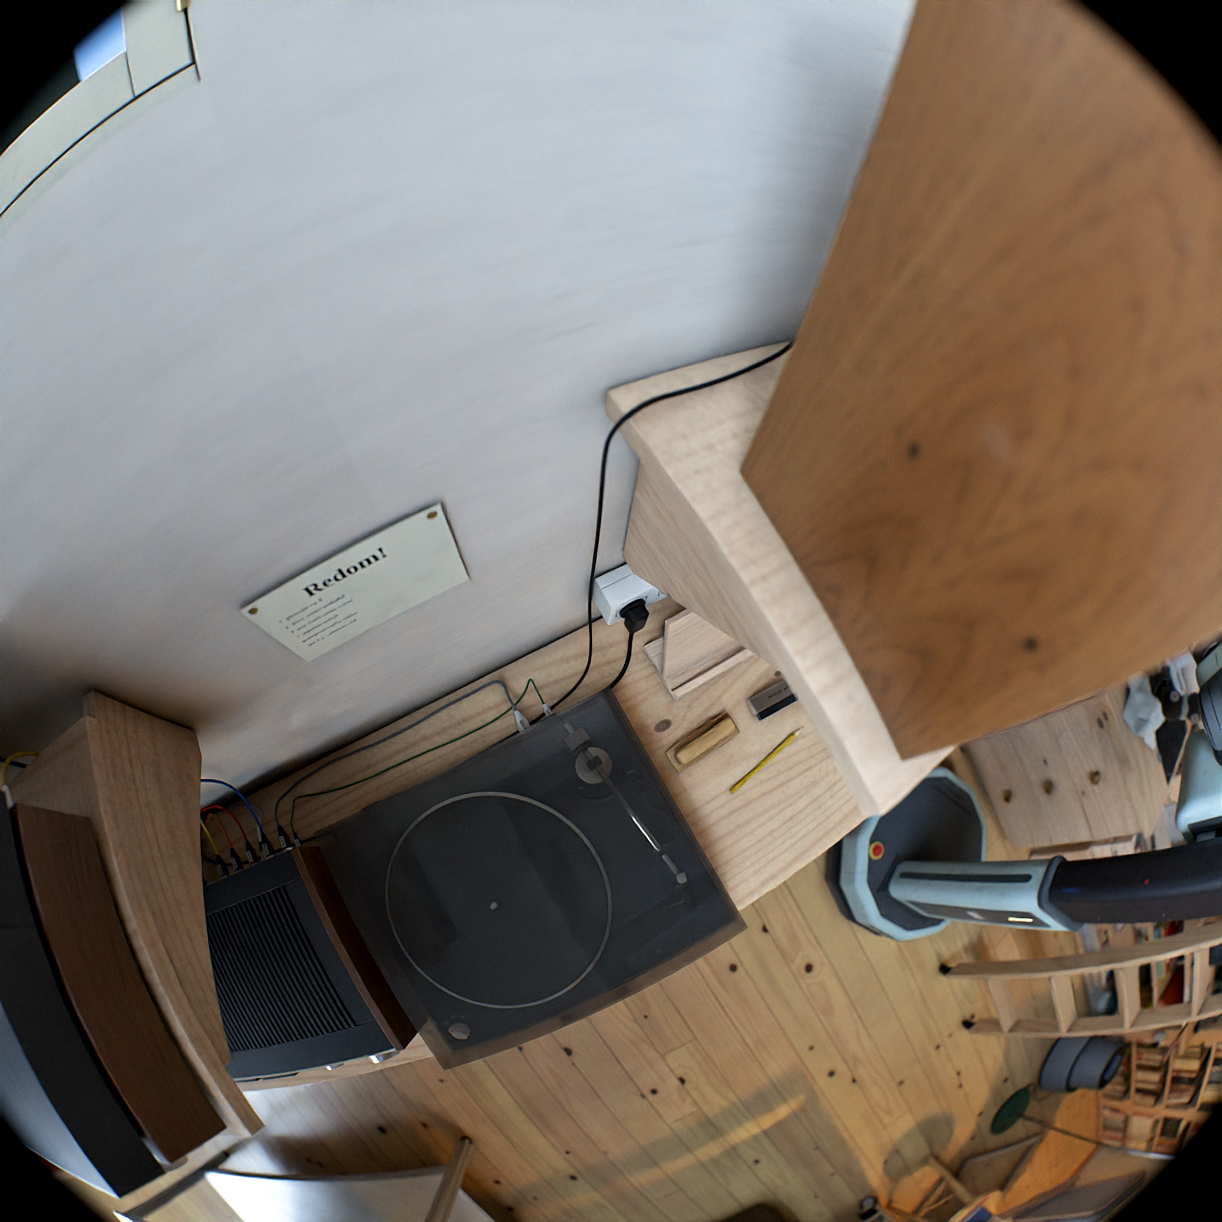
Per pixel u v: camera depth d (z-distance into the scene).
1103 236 0.062
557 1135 1.036
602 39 0.124
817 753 0.776
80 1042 0.088
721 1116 1.077
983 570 0.182
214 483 0.249
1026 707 0.176
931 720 0.246
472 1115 1.045
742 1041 1.191
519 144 0.172
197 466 0.230
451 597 0.544
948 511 0.190
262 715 0.523
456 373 0.296
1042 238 0.086
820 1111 1.066
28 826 0.148
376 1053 0.460
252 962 0.484
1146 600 0.103
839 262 0.179
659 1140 1.039
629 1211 0.892
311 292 0.191
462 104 0.138
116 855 0.226
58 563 0.191
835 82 0.167
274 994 0.471
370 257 0.193
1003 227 0.097
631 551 0.629
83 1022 0.103
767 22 0.121
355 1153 0.905
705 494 0.346
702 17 0.117
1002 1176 0.709
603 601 0.696
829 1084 1.111
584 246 0.251
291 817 0.656
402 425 0.309
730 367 0.396
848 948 1.305
